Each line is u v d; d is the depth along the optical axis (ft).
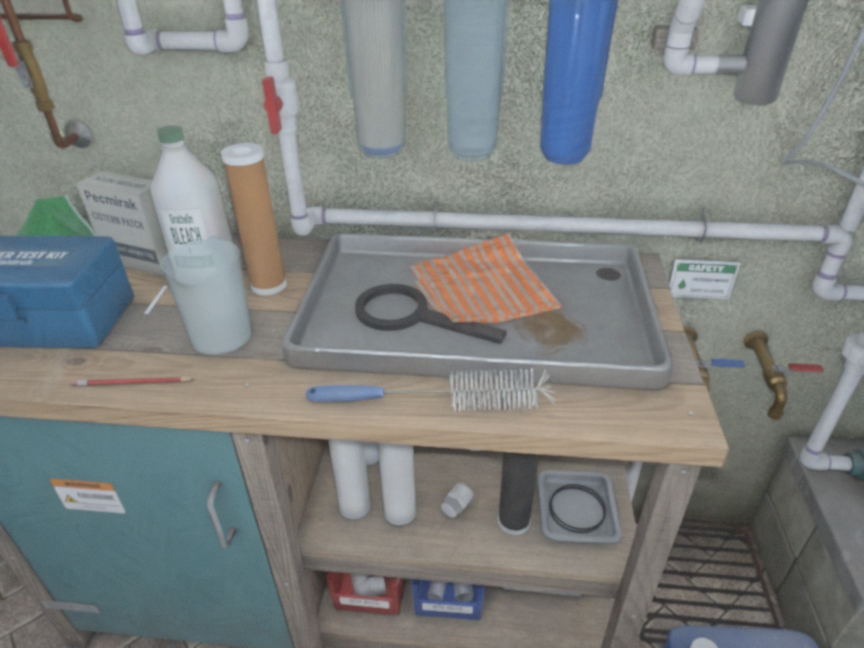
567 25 2.861
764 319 4.143
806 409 4.570
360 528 3.908
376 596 4.578
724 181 3.616
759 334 4.188
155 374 3.053
